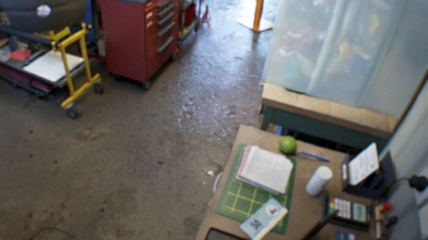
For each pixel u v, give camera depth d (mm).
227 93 2353
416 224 441
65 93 2354
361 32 1380
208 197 1500
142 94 2348
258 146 903
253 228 644
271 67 1105
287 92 957
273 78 1035
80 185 1563
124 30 2071
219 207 709
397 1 611
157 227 1342
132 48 2131
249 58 2868
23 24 1793
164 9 2173
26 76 2377
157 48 2280
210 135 1935
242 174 774
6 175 1579
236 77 2563
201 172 1659
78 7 1881
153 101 2268
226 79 2535
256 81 2503
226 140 1889
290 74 936
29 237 1236
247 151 864
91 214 1397
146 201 1484
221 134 1941
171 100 2279
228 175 803
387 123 781
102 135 1935
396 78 799
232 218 678
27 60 2265
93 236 1282
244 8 4223
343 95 931
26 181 1556
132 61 2207
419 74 634
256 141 924
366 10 1216
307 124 914
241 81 2505
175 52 2792
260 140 927
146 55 2134
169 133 1958
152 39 2144
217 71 2651
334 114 842
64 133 1940
